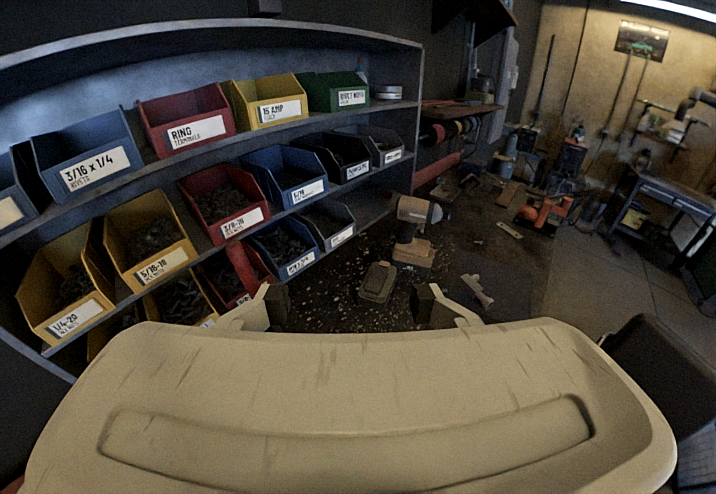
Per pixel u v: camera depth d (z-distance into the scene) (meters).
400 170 0.738
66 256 0.246
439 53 0.841
